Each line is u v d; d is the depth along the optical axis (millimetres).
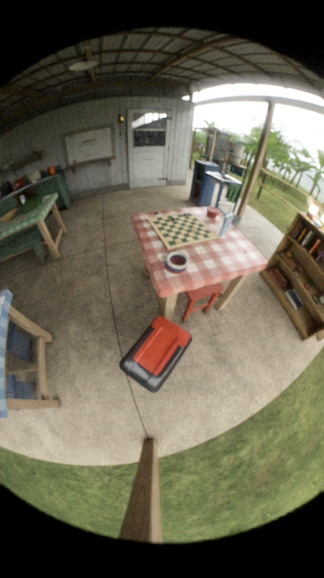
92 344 1229
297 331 1383
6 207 1876
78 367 1085
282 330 1396
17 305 1342
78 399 917
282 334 1367
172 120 2216
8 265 1718
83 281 1634
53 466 406
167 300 937
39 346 967
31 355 1051
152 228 1037
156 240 955
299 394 958
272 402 941
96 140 2153
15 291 1453
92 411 877
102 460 604
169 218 1114
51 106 1923
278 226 2932
